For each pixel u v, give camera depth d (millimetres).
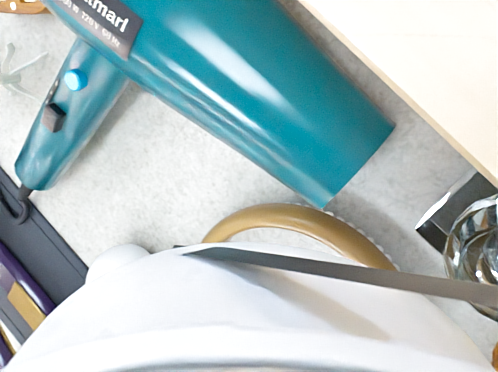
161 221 357
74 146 331
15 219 430
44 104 319
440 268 266
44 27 364
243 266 71
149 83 237
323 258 78
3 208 434
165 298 64
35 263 442
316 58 227
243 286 65
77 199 396
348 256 262
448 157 249
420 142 254
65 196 402
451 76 95
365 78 259
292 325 57
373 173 270
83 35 245
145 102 336
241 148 236
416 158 257
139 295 66
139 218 367
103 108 305
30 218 427
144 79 237
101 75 282
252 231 320
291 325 57
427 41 96
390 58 100
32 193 423
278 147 224
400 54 99
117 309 64
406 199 265
